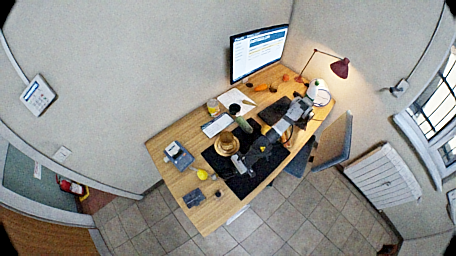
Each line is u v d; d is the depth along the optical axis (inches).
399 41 14.74
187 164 29.95
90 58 13.46
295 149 32.92
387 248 24.39
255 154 22.76
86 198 45.76
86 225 33.62
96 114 19.60
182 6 18.19
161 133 35.41
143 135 32.12
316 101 39.24
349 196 49.18
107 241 36.24
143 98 25.90
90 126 19.68
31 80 6.11
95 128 20.83
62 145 15.66
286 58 50.27
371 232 36.01
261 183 28.71
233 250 40.96
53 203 24.67
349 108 39.62
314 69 43.46
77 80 13.53
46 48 6.39
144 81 23.66
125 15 13.31
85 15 8.75
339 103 42.25
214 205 26.21
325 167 30.27
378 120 31.35
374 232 35.42
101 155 25.20
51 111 11.48
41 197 18.95
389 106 26.04
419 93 16.11
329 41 32.84
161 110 31.50
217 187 28.31
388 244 27.72
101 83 17.36
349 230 39.93
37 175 21.76
